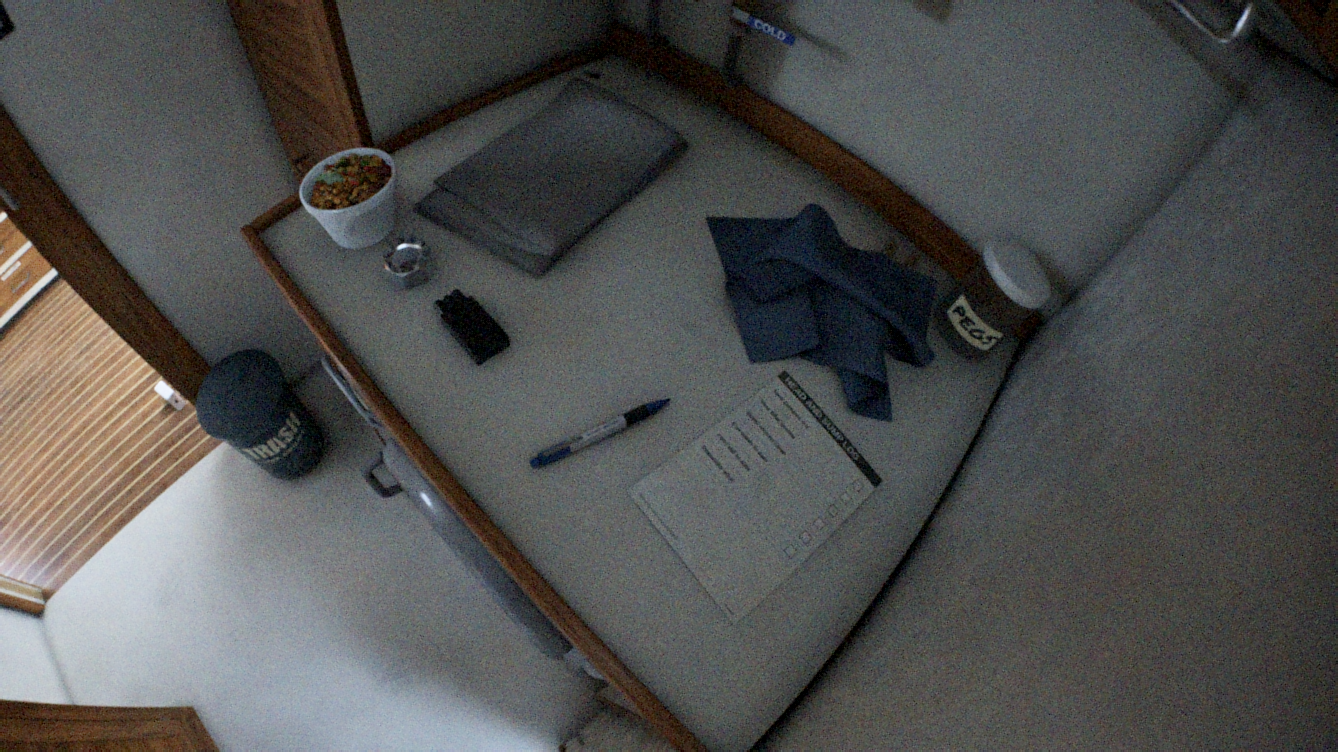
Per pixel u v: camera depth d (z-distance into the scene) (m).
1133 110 0.244
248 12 0.601
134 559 1.295
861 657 0.344
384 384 0.488
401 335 0.510
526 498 0.443
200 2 0.611
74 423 1.482
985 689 0.185
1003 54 0.331
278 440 1.211
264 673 1.184
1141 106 0.234
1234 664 0.058
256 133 0.891
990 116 0.391
